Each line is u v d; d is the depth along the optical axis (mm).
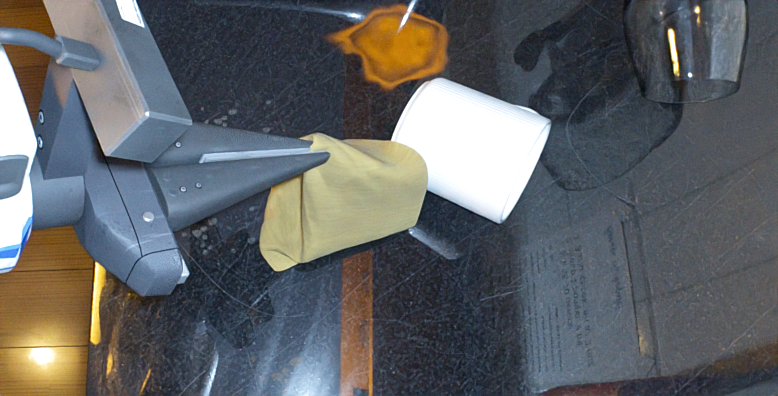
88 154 446
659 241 665
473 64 720
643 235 667
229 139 538
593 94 708
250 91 717
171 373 641
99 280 666
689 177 682
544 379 632
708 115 699
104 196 461
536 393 629
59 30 390
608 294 652
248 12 742
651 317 645
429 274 661
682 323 643
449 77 716
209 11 744
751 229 666
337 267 665
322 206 613
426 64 721
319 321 651
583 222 672
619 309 648
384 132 701
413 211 649
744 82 708
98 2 378
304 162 561
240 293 660
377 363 639
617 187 680
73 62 363
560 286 655
